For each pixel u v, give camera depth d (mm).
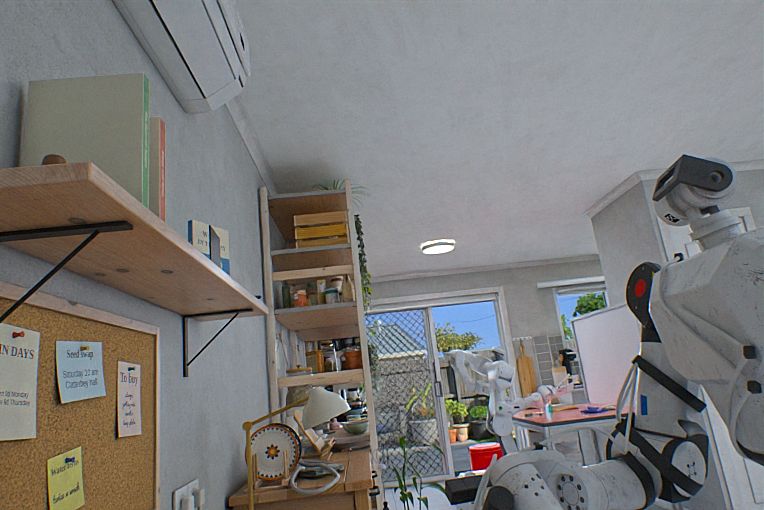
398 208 3921
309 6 1768
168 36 1269
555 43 2129
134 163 741
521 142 3024
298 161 2934
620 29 2087
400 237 4711
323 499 1647
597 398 4569
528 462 705
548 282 6502
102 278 930
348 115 2502
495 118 2701
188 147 1604
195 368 1461
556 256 6332
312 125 2557
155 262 869
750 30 2195
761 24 2163
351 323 3428
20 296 704
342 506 1644
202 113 1810
